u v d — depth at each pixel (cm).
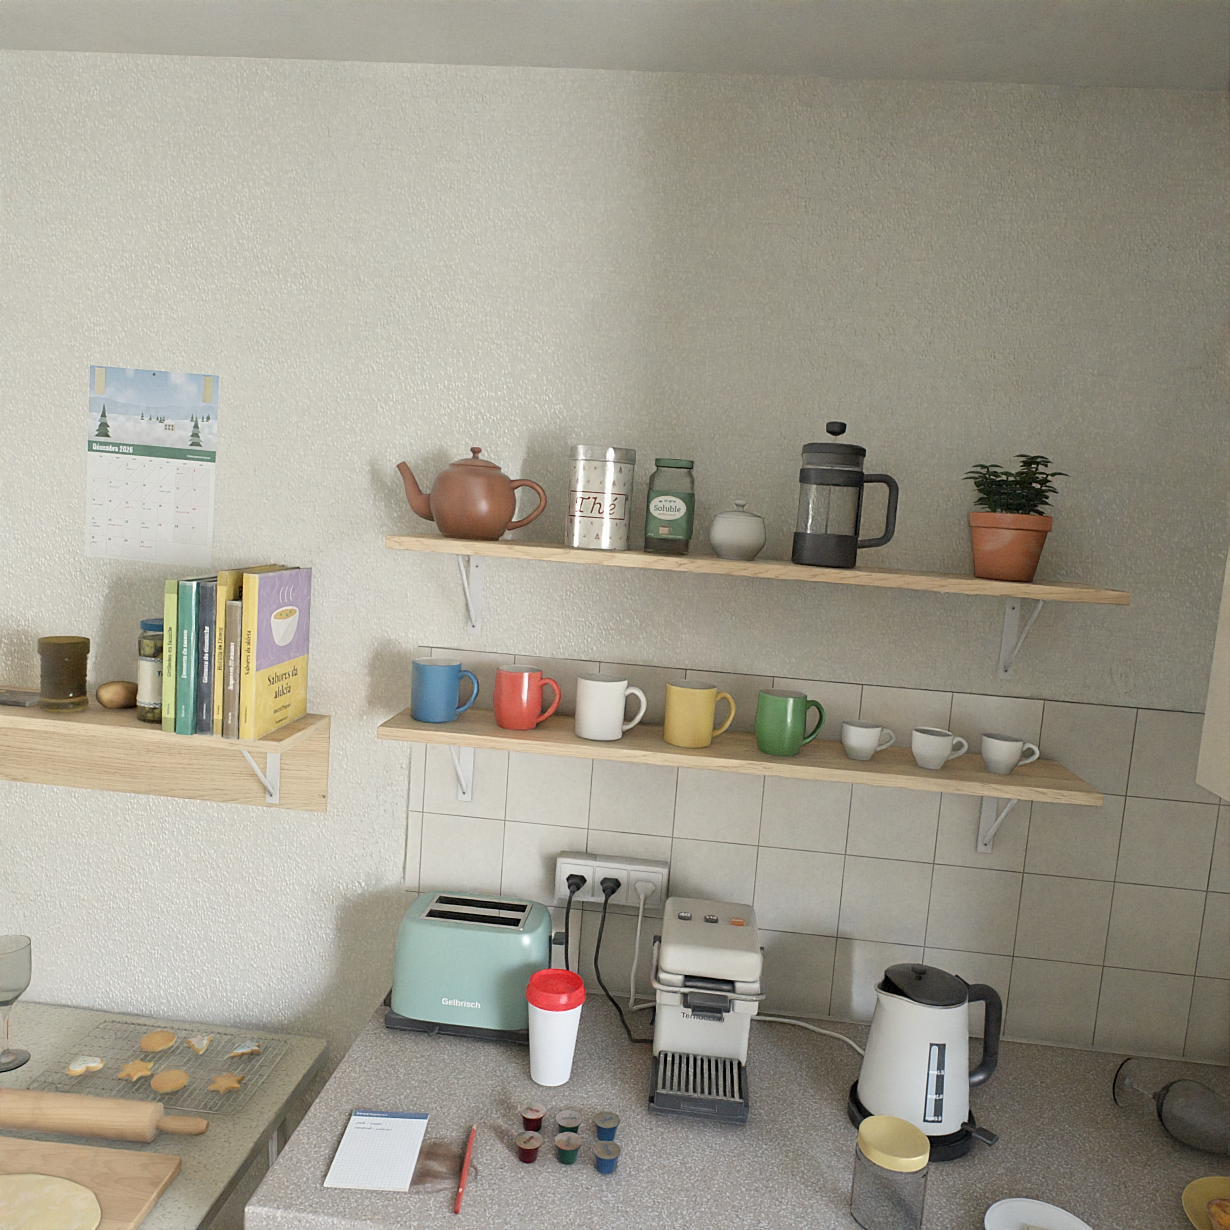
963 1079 136.5
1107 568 159.4
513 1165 127.1
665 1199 122.8
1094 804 142.9
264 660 154.5
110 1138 146.4
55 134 168.2
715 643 166.7
